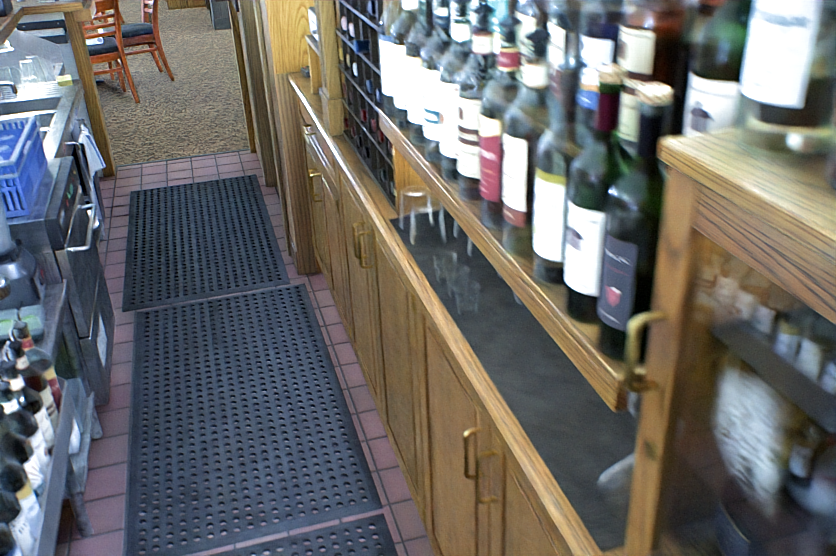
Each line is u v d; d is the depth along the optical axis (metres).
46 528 1.723
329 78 2.538
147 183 5.015
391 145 1.987
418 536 2.362
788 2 0.654
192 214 4.523
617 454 1.210
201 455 2.707
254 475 2.608
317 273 3.845
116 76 7.489
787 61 0.671
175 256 4.059
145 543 2.373
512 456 1.252
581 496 1.139
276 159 3.774
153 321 3.501
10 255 2.324
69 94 4.025
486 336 1.514
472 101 1.271
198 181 5.002
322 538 2.368
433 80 1.453
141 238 4.269
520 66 1.291
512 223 1.162
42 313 2.412
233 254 4.049
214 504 2.501
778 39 0.670
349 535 2.363
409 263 1.800
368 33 2.100
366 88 2.164
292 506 2.477
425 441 2.024
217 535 2.387
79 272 2.715
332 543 2.339
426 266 1.775
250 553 2.322
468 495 1.694
